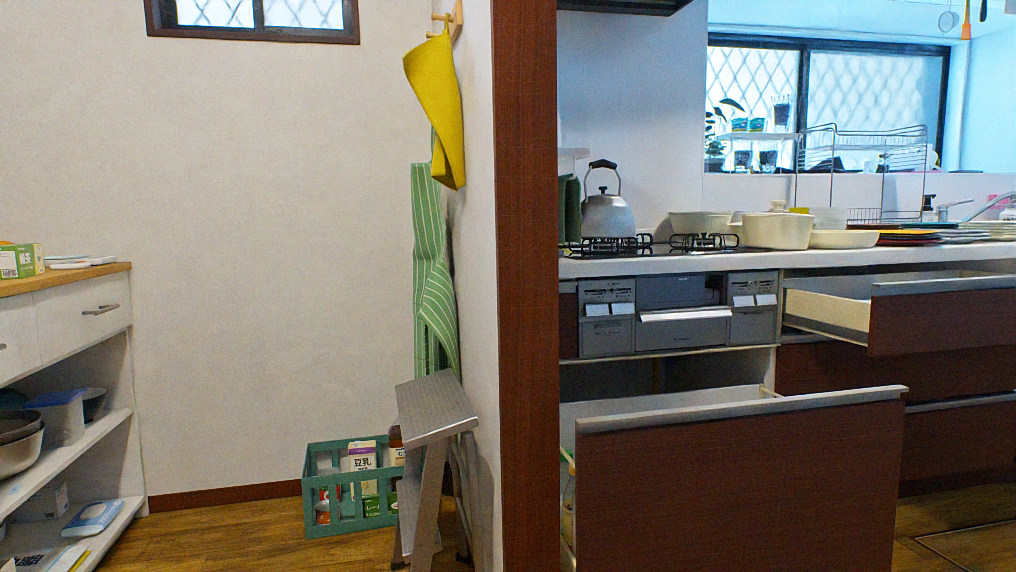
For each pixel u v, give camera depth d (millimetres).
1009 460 1904
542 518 1158
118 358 1811
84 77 1710
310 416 1996
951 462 1846
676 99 2143
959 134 2907
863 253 1644
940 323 1364
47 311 1347
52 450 1503
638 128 2124
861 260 1645
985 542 1651
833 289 1901
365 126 1908
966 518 1778
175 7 1839
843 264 1634
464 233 1484
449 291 1623
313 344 1965
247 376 1931
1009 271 1881
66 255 1686
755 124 2324
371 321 1999
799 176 2306
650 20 2079
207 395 1910
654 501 1140
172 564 1628
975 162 2853
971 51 2842
